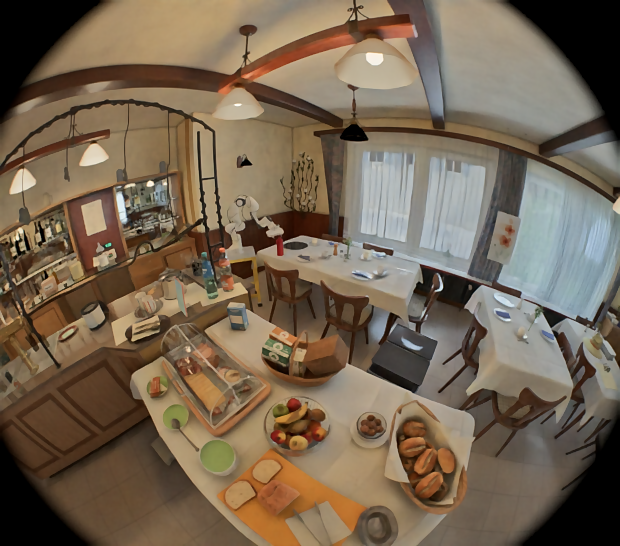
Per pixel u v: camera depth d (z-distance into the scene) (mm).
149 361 930
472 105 1080
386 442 608
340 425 703
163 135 2029
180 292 1070
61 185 1085
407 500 367
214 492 409
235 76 726
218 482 450
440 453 443
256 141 2737
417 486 368
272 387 882
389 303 1656
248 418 725
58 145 549
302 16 476
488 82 609
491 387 882
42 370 437
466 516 390
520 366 754
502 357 866
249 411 740
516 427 598
